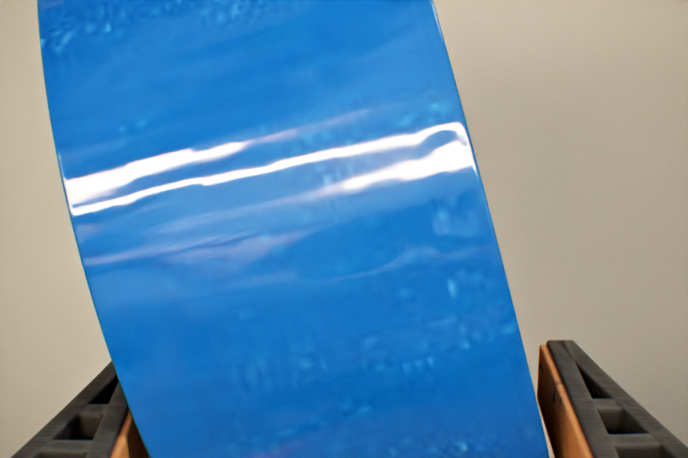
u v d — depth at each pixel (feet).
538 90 1.282
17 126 1.522
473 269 0.457
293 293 0.461
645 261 1.388
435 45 0.455
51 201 1.592
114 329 0.467
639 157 1.300
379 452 0.488
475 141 1.346
